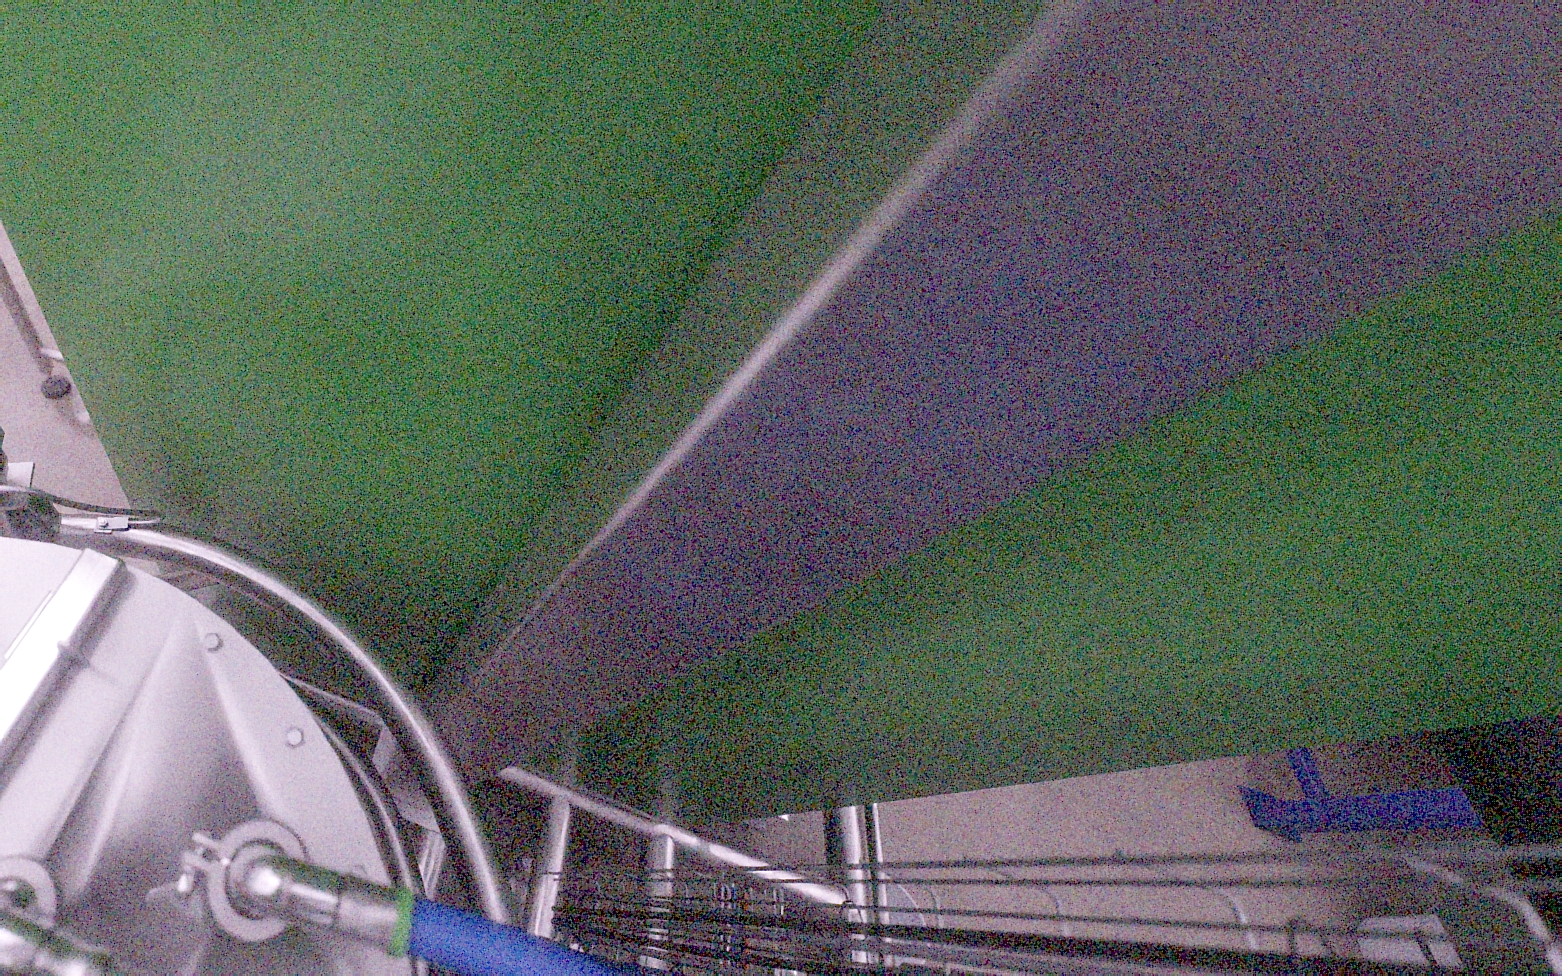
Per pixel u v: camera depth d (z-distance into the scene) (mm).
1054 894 431
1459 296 273
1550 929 417
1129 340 188
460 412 563
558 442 548
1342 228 153
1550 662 385
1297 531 378
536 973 312
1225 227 161
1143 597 455
